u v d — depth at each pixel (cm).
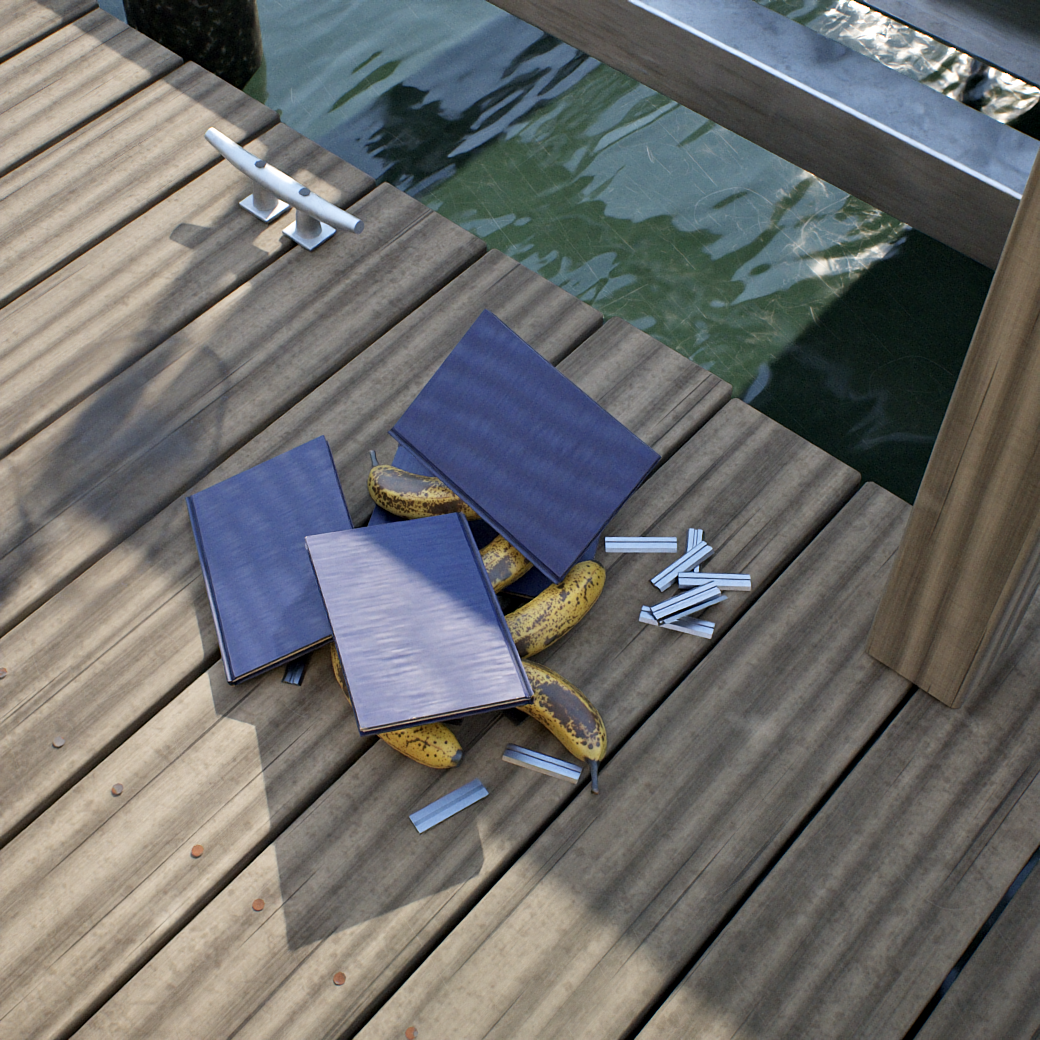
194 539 133.8
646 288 232.5
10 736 122.1
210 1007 109.6
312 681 125.7
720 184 246.7
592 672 126.7
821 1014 110.3
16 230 156.1
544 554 126.0
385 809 119.0
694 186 246.2
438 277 153.4
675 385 145.7
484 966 111.8
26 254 154.1
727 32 150.8
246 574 128.9
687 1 153.7
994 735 124.1
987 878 116.8
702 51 151.7
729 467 139.8
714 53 150.8
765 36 150.6
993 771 122.2
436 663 118.2
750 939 113.5
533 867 116.4
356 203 159.5
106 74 171.0
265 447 140.1
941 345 226.8
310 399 143.6
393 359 146.8
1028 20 208.4
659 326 227.8
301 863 116.2
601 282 233.0
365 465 139.1
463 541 126.9
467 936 113.1
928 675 124.2
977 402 102.4
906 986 111.7
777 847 118.2
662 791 120.4
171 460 138.9
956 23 216.0
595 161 249.3
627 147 251.5
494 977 111.3
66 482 137.2
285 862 116.3
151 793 119.5
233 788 119.9
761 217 242.3
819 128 147.9
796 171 248.9
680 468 139.6
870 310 230.7
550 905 114.7
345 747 122.2
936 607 118.3
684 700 125.3
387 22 269.8
